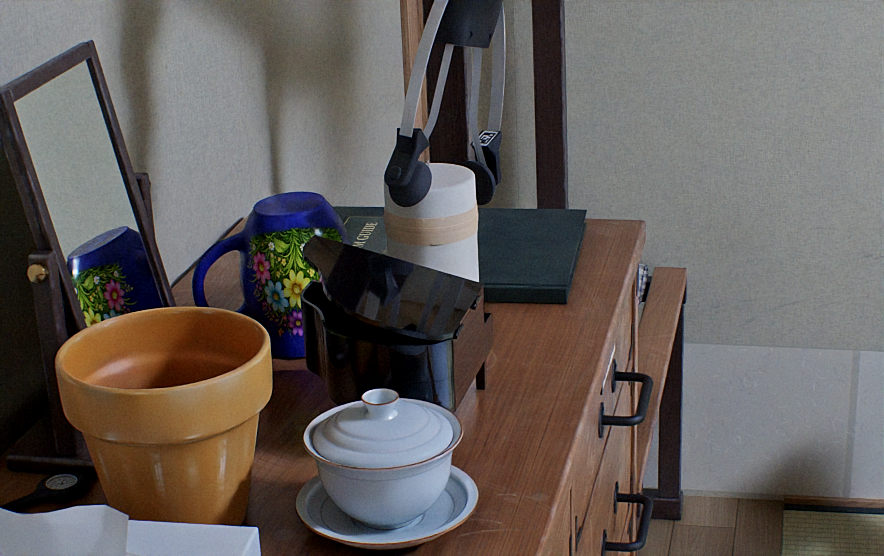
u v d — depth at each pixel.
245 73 1.688
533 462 1.110
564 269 1.427
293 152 1.864
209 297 1.444
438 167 1.307
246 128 1.700
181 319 1.067
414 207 1.258
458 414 1.189
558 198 2.363
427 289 1.149
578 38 2.355
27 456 1.118
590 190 2.439
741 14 2.286
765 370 2.481
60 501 1.075
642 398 1.403
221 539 0.921
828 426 2.492
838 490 2.529
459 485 1.050
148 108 1.436
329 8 1.979
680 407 2.445
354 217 1.593
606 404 1.417
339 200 2.061
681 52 2.328
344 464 0.977
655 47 2.334
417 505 0.993
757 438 2.527
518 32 2.372
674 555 2.414
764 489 2.557
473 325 1.154
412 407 1.017
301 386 1.249
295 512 1.055
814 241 2.387
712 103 2.345
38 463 1.115
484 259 1.461
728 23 2.296
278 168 1.812
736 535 2.460
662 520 2.519
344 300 1.104
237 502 1.018
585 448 1.282
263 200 1.311
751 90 2.325
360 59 2.130
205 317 1.064
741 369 2.490
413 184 1.236
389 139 2.300
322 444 0.995
